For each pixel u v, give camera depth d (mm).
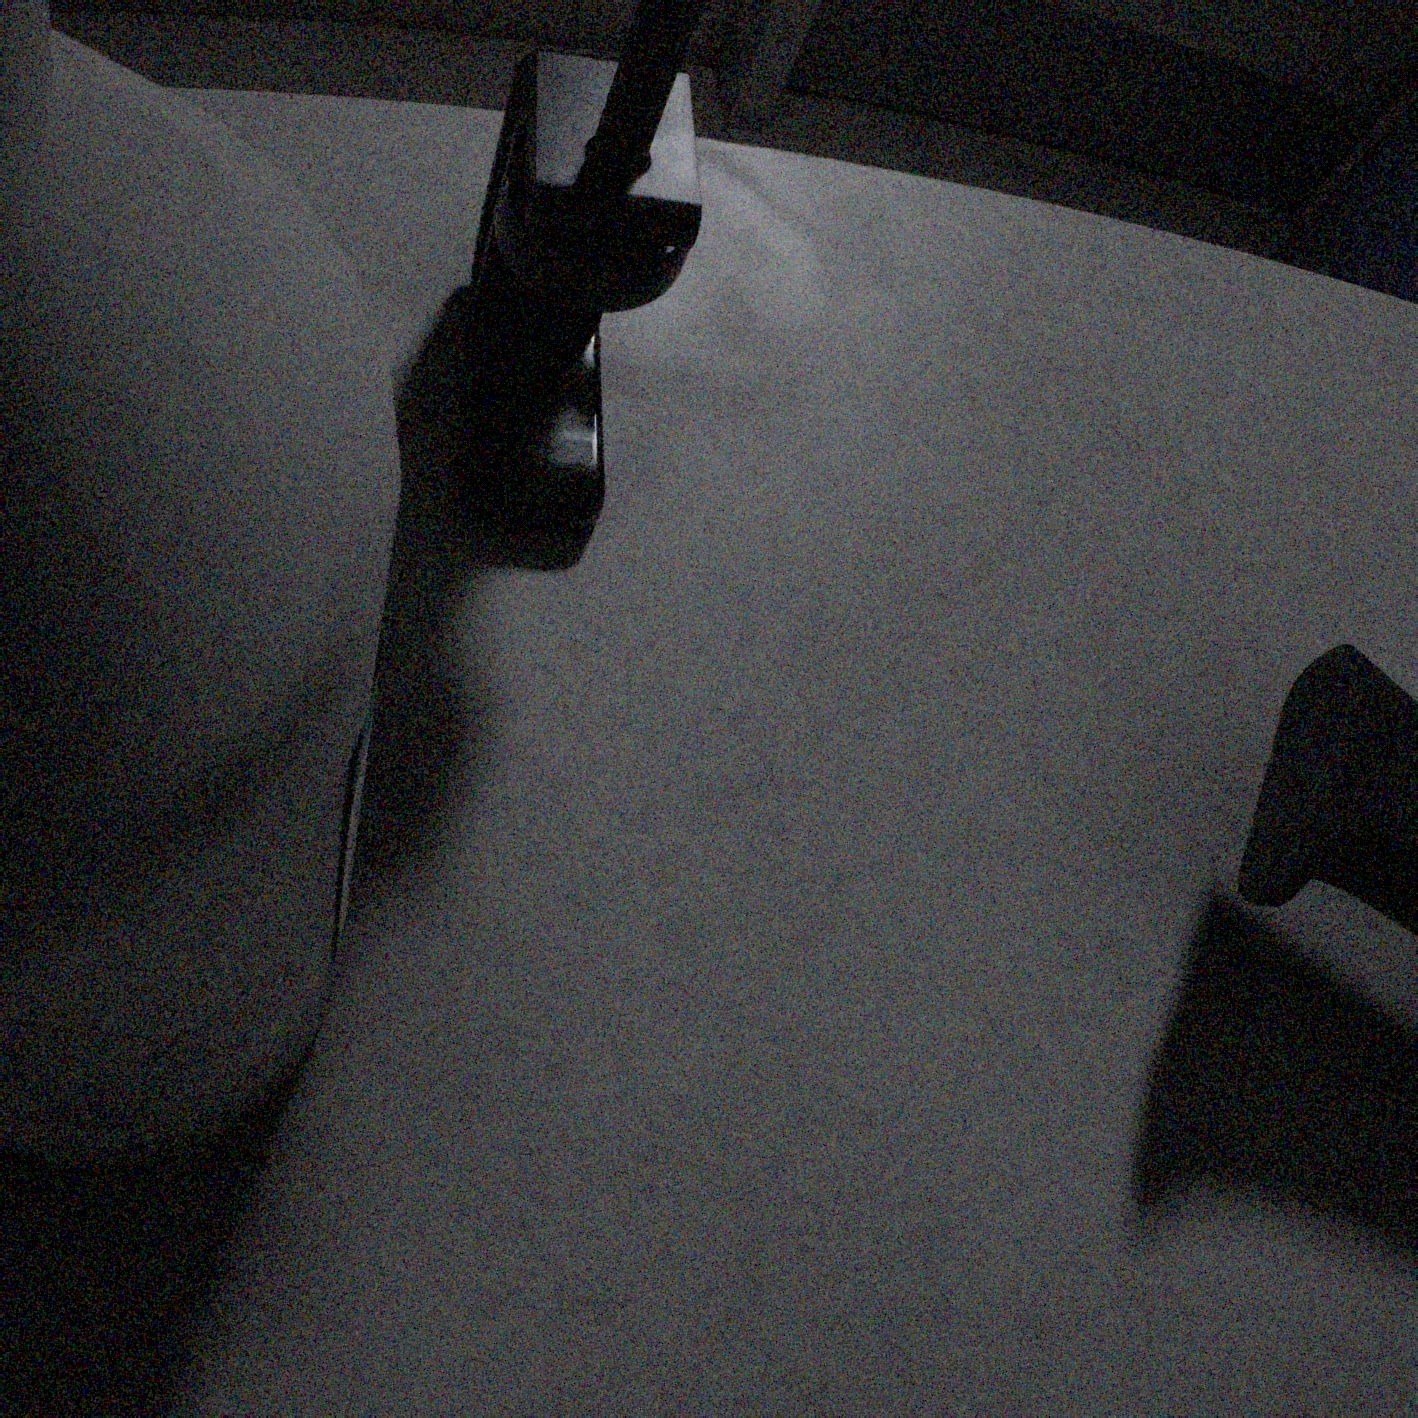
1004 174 1956
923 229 291
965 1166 208
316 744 80
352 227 243
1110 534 271
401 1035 190
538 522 224
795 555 244
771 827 221
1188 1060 229
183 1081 121
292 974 125
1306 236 1974
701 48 1810
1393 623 292
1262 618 277
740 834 219
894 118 1929
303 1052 179
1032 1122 215
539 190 169
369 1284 174
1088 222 313
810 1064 207
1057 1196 211
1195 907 242
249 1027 124
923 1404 191
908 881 225
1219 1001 236
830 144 1855
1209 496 286
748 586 238
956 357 277
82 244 57
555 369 233
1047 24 1770
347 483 77
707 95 1820
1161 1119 222
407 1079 187
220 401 67
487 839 205
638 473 240
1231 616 274
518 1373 175
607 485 237
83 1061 92
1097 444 281
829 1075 208
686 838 216
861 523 252
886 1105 208
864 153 1870
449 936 198
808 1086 206
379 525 81
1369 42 1789
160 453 63
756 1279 191
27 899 63
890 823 228
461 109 264
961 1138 210
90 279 58
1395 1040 246
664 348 254
